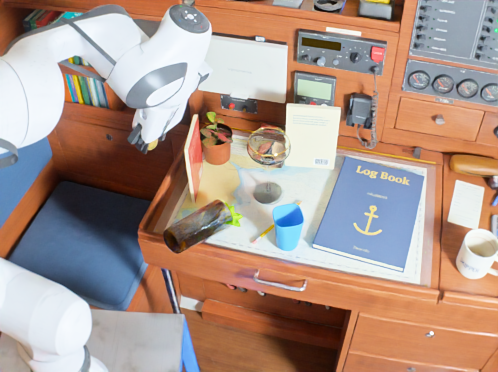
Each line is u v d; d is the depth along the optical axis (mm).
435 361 1259
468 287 1102
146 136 963
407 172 1346
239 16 1318
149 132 953
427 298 1079
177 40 773
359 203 1264
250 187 1329
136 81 747
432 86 1307
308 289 1160
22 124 545
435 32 1210
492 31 1169
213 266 1193
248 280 1195
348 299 1151
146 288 1570
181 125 1498
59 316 686
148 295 1595
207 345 1828
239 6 1296
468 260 1084
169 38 770
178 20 775
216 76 1399
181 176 1354
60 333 679
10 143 532
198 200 1292
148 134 957
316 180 1351
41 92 565
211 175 1358
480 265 1074
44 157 1645
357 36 1272
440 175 1368
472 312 1083
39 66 581
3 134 525
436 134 1402
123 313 1101
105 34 762
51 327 678
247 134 1482
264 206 1282
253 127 1505
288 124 1293
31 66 570
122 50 756
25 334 681
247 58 1338
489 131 1352
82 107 1555
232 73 1380
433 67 1271
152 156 1616
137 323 1084
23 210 1632
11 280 719
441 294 1090
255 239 1192
